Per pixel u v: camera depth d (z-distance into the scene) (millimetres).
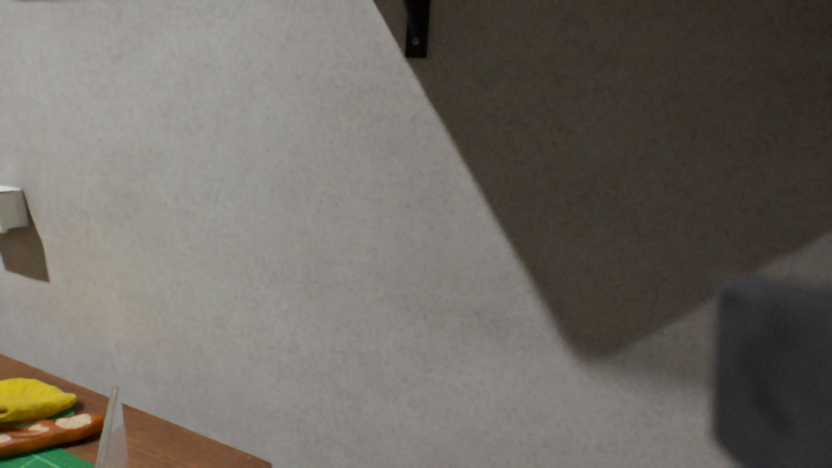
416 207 468
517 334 461
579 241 415
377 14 434
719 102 350
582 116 389
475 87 416
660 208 384
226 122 532
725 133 354
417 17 417
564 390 456
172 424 595
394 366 528
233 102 522
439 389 513
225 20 499
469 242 456
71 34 591
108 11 558
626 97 373
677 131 365
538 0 380
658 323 407
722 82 347
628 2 356
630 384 430
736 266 373
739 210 363
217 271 598
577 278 424
